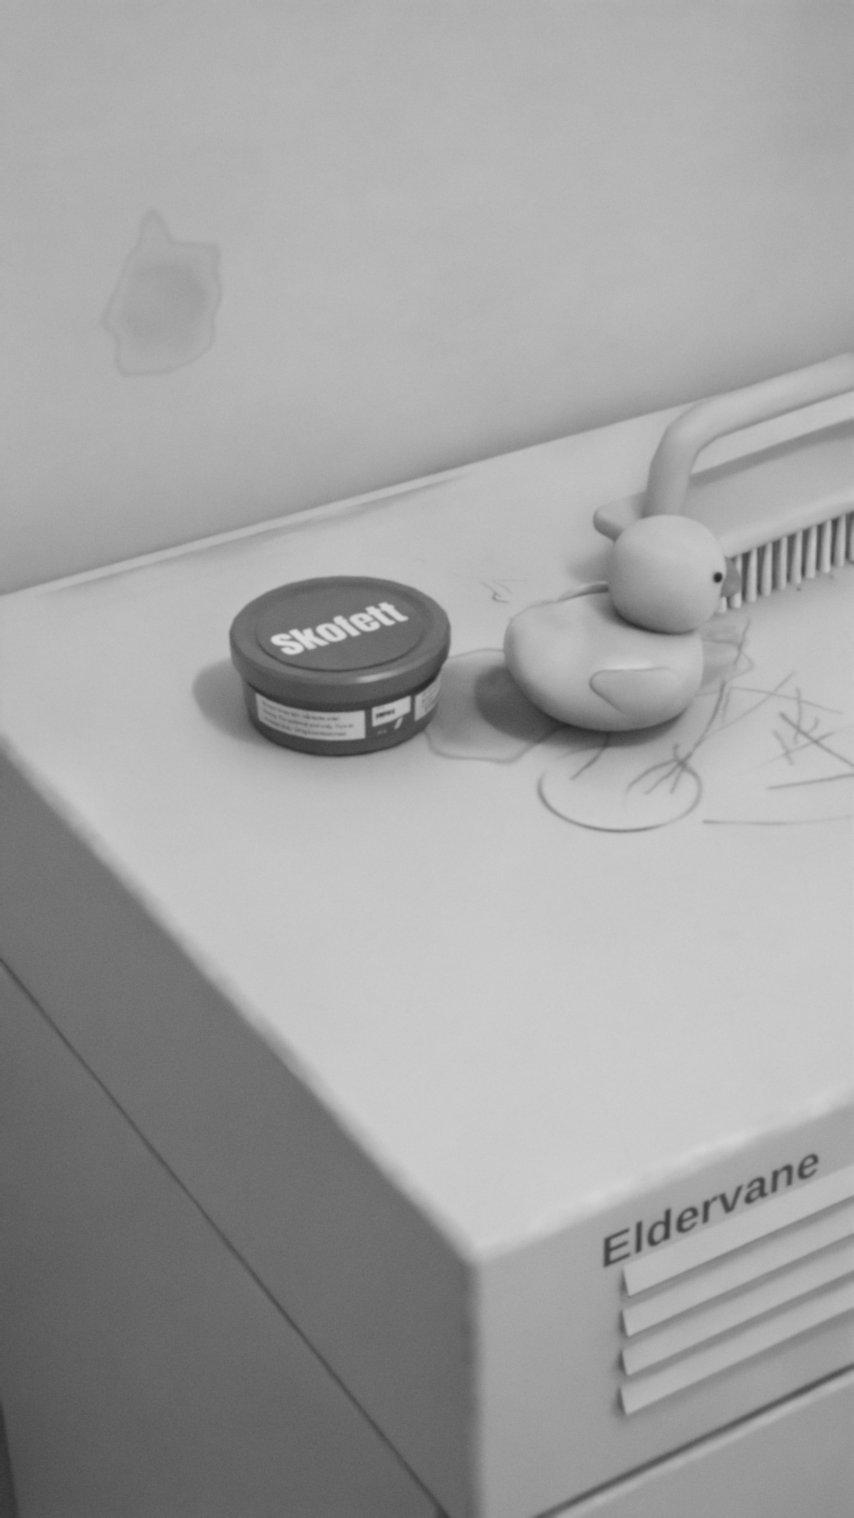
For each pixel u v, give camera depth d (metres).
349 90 1.111
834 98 1.248
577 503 1.152
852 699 1.007
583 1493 0.830
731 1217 0.805
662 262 1.238
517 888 0.905
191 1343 1.000
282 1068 0.834
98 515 1.139
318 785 0.963
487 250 1.183
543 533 1.128
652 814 0.942
